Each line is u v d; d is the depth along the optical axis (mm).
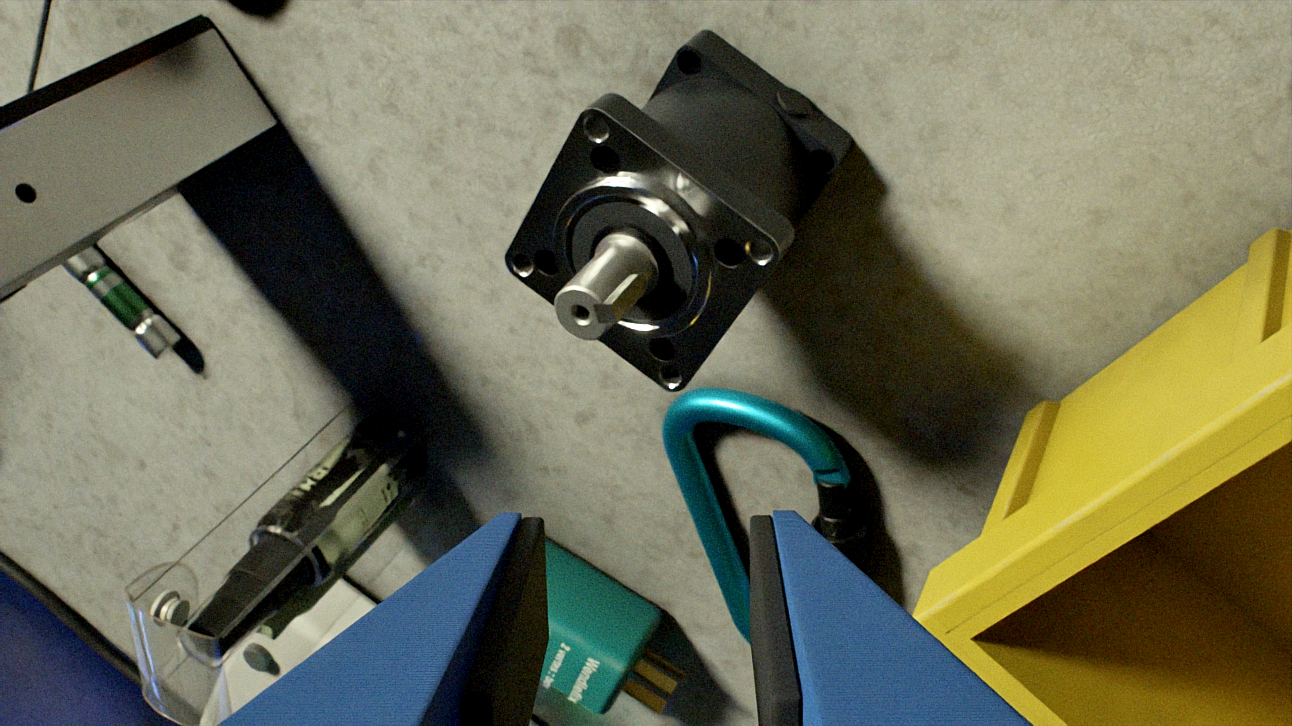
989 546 300
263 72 424
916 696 75
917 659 80
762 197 321
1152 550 362
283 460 527
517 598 98
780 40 343
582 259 321
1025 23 315
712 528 432
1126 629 336
